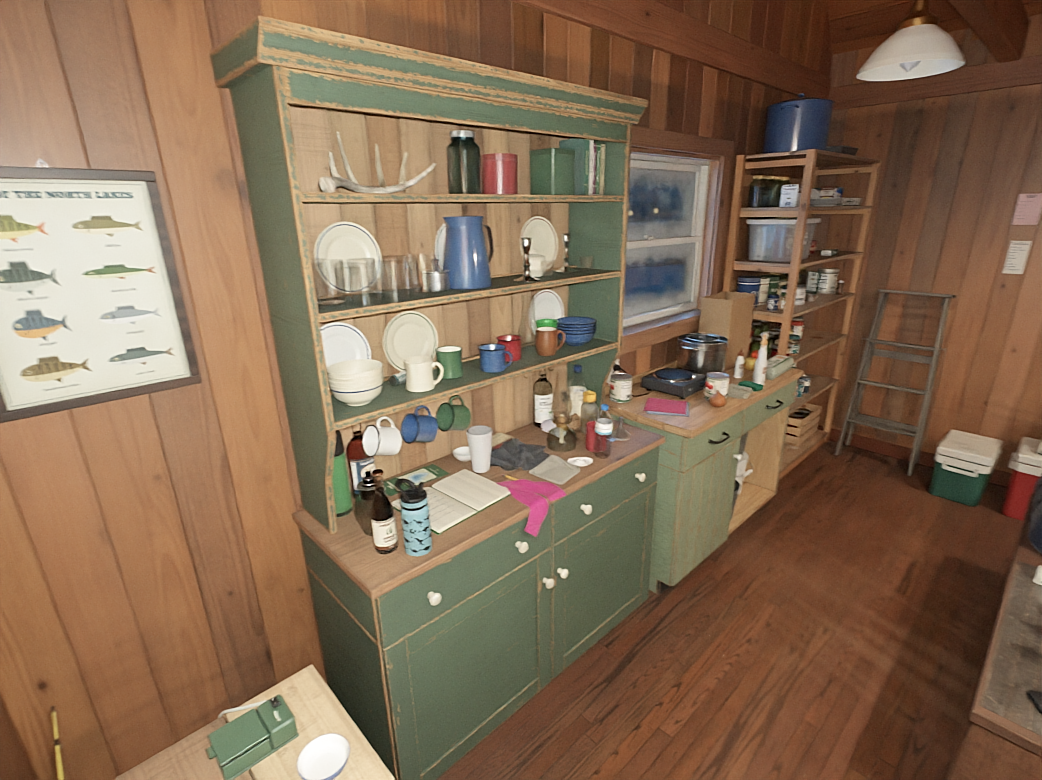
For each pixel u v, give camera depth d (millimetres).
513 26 1777
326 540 1480
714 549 2692
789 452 3758
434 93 1324
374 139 1522
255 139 1222
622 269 2018
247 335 1421
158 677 1462
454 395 1700
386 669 1389
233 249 1351
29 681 1261
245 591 1579
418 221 1679
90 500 1262
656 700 1983
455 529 1521
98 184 1138
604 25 2028
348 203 1443
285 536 1627
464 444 2032
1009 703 1445
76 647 1311
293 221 1177
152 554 1382
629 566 2203
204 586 1492
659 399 2512
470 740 1707
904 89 3311
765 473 3233
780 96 3185
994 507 3204
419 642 1448
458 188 1753
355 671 1580
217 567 1505
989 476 3290
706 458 2382
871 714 1915
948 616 2364
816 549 2839
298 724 991
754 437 3230
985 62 3045
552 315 2191
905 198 3456
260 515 1558
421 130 1615
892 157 3454
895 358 3697
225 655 1581
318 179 1440
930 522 3063
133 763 1468
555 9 1850
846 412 4021
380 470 1366
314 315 1240
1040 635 1670
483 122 1442
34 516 1197
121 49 1120
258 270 1403
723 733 1855
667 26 2283
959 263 3337
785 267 2967
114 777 1442
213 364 1379
